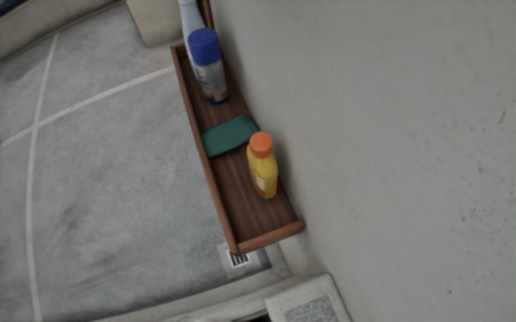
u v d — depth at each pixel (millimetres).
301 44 205
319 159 264
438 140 102
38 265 1036
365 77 140
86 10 2044
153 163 1297
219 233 1132
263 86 383
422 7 82
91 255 1077
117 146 1352
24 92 1634
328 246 339
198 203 1197
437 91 93
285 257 986
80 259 1066
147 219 1163
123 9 2048
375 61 126
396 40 105
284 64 262
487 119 73
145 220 1161
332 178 247
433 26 81
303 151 308
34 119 1489
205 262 1073
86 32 1926
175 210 1182
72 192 1228
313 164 288
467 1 62
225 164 531
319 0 151
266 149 353
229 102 604
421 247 136
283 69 271
